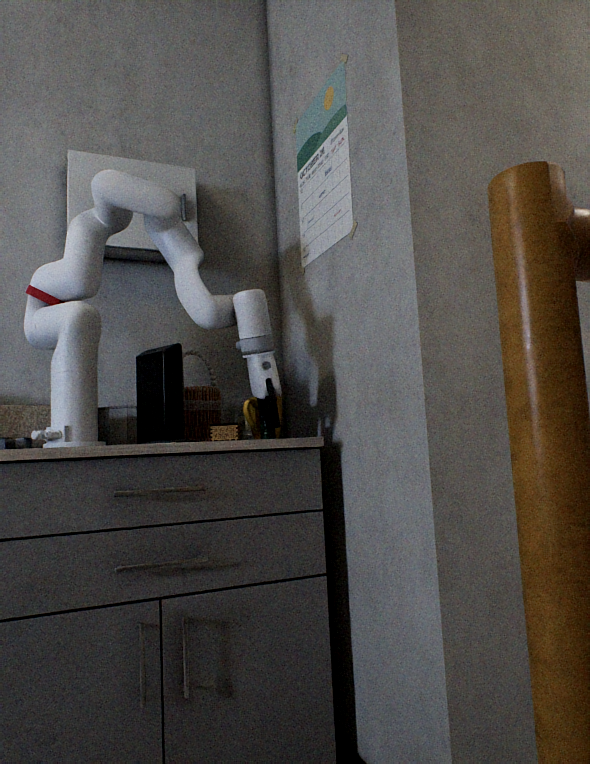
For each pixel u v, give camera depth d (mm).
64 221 1518
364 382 1256
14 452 1061
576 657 531
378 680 1203
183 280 1246
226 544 1205
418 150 1116
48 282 1235
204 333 1629
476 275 1134
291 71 1647
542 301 566
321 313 1461
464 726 996
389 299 1160
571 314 567
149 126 1642
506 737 1027
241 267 1698
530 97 1257
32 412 1270
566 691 533
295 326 1623
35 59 1541
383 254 1181
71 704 1057
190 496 1188
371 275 1227
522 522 575
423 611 1054
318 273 1478
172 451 1174
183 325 1608
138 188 1229
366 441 1248
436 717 1018
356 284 1289
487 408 1103
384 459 1179
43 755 1029
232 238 1699
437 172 1128
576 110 1311
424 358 1060
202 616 1168
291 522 1267
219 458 1222
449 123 1156
